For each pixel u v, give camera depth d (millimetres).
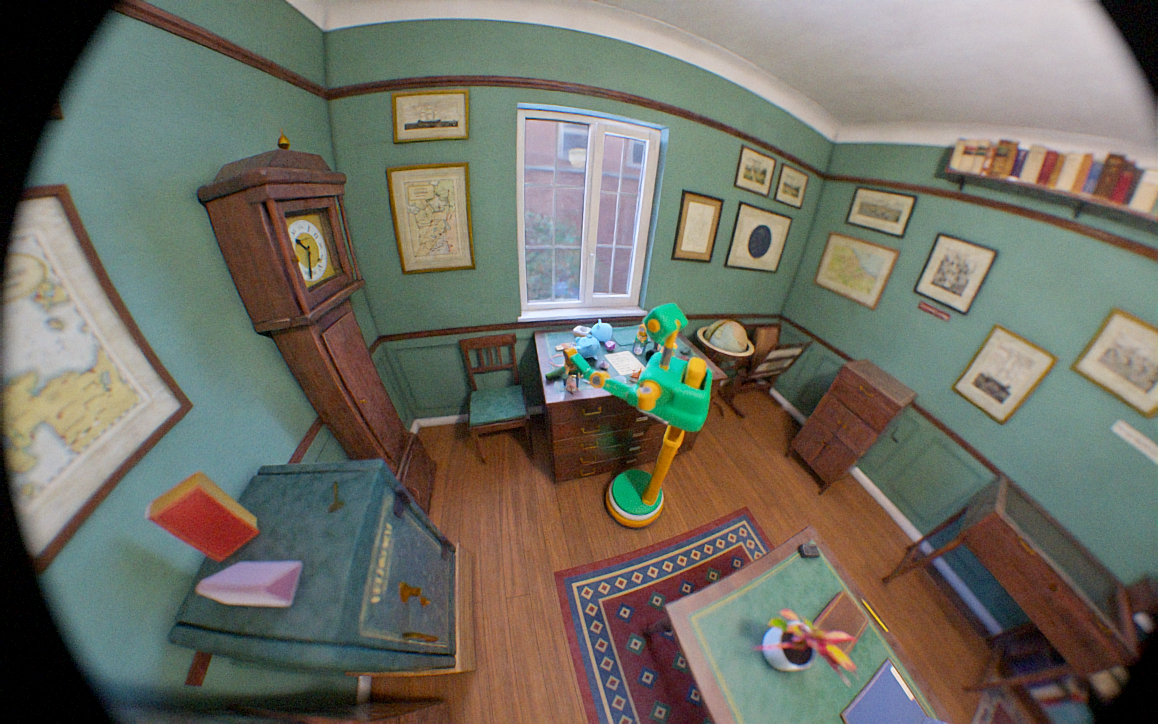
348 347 950
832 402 1689
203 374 382
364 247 1258
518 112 1219
